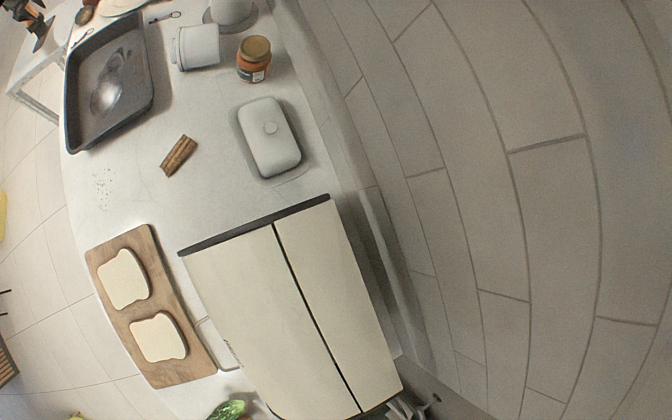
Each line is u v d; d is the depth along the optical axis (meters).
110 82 0.327
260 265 0.288
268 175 0.431
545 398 0.163
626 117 0.061
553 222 0.143
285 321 0.297
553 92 0.106
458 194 0.234
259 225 0.284
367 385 0.329
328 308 0.310
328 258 0.312
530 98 0.125
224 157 0.435
